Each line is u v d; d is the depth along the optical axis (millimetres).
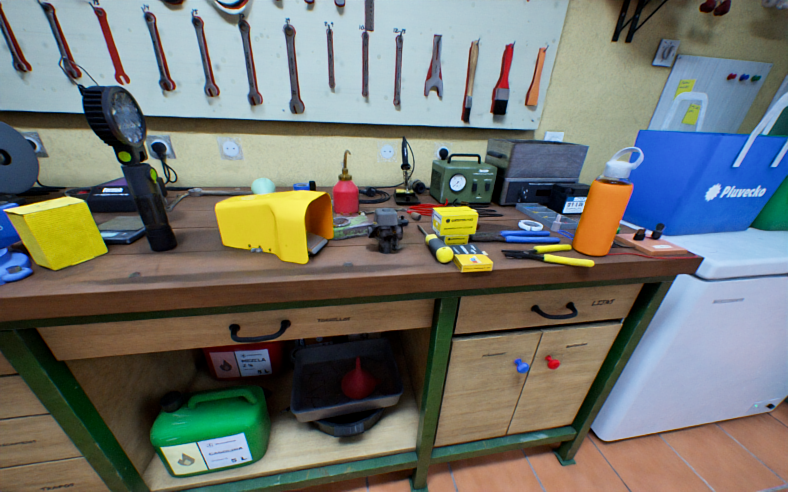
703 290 797
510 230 762
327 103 960
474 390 822
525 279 594
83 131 913
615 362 850
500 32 954
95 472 704
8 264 477
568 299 720
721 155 791
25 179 743
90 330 534
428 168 1162
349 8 858
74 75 805
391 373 1048
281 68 895
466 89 1015
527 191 932
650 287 744
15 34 762
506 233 706
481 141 1150
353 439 935
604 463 1085
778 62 1218
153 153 973
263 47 864
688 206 860
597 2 1001
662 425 1135
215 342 594
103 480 687
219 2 781
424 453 882
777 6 1061
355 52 910
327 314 611
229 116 928
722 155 792
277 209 520
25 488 687
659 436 1187
